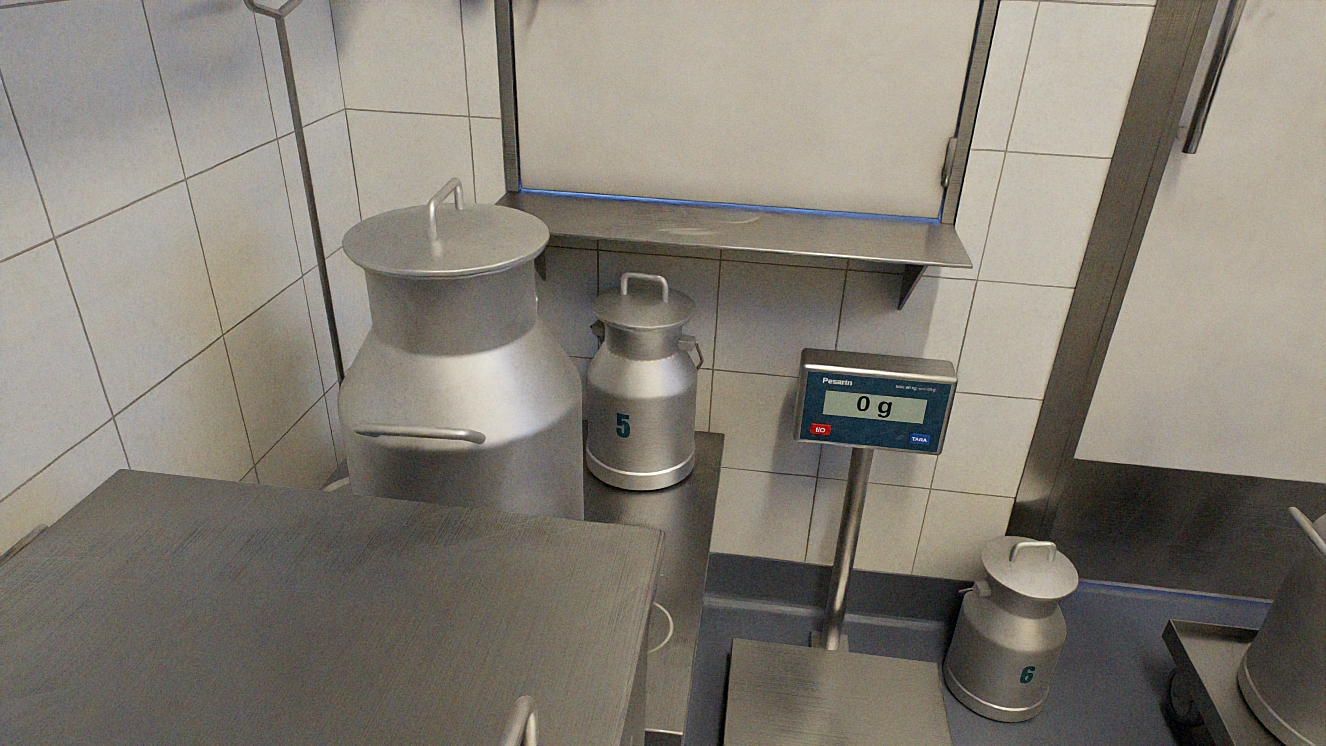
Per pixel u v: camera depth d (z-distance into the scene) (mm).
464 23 1250
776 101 1248
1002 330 1365
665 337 1234
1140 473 1637
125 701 561
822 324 1401
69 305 838
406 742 541
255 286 1143
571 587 667
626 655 609
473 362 898
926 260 1158
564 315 1456
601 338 1352
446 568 682
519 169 1356
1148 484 1646
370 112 1333
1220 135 1338
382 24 1267
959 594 1513
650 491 1324
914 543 1585
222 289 1074
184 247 996
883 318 1382
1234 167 1357
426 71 1291
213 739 538
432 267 832
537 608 647
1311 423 1544
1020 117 1210
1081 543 1730
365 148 1362
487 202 1378
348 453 962
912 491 1532
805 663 1485
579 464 1043
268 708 560
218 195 1049
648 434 1271
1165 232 1419
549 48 1255
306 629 621
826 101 1239
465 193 1375
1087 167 1230
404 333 886
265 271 1163
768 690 1431
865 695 1429
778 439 1517
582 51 1251
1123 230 1262
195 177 1004
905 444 1320
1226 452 1593
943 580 1614
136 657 593
